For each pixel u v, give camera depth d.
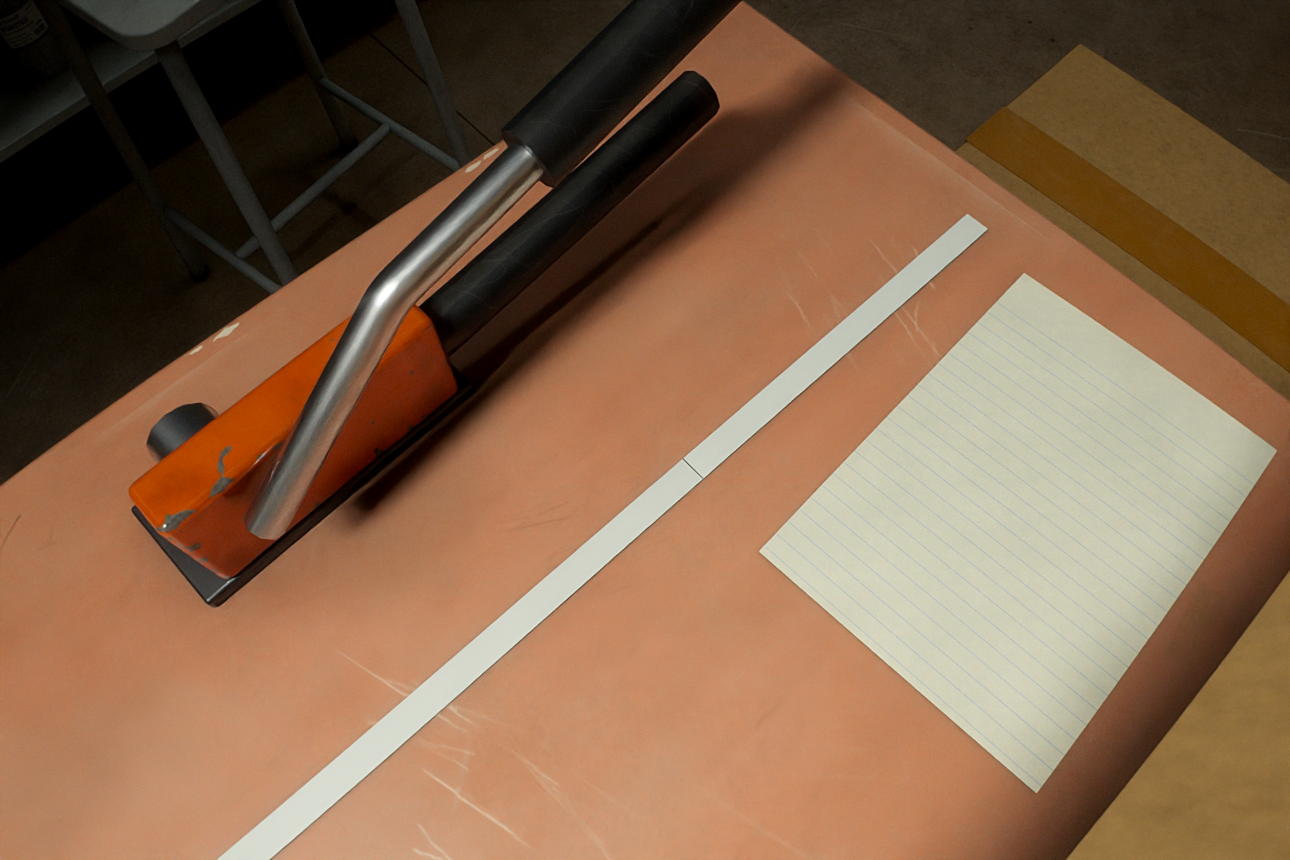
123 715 0.337
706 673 0.341
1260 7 1.635
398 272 0.285
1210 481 0.371
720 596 0.354
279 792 0.325
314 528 0.368
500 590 0.356
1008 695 0.336
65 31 0.982
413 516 0.370
